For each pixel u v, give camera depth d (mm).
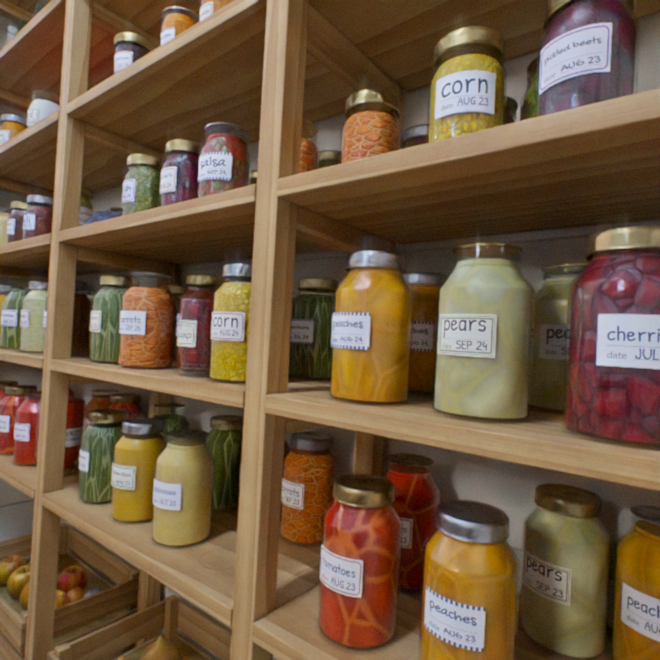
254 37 673
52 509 904
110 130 1017
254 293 581
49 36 1119
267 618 564
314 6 604
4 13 1394
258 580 561
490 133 403
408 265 786
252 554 562
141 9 1008
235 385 642
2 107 1415
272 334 566
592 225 615
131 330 813
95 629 1103
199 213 662
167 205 707
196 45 699
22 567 1237
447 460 728
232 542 765
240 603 571
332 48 641
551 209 555
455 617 437
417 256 777
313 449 776
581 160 409
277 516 583
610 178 447
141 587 1144
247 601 564
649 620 466
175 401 1180
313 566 699
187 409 1148
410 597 628
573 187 477
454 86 461
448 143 427
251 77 778
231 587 629
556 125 370
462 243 729
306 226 608
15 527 1478
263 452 561
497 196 518
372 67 715
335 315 539
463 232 689
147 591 1130
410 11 603
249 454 573
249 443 574
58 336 955
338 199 561
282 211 572
